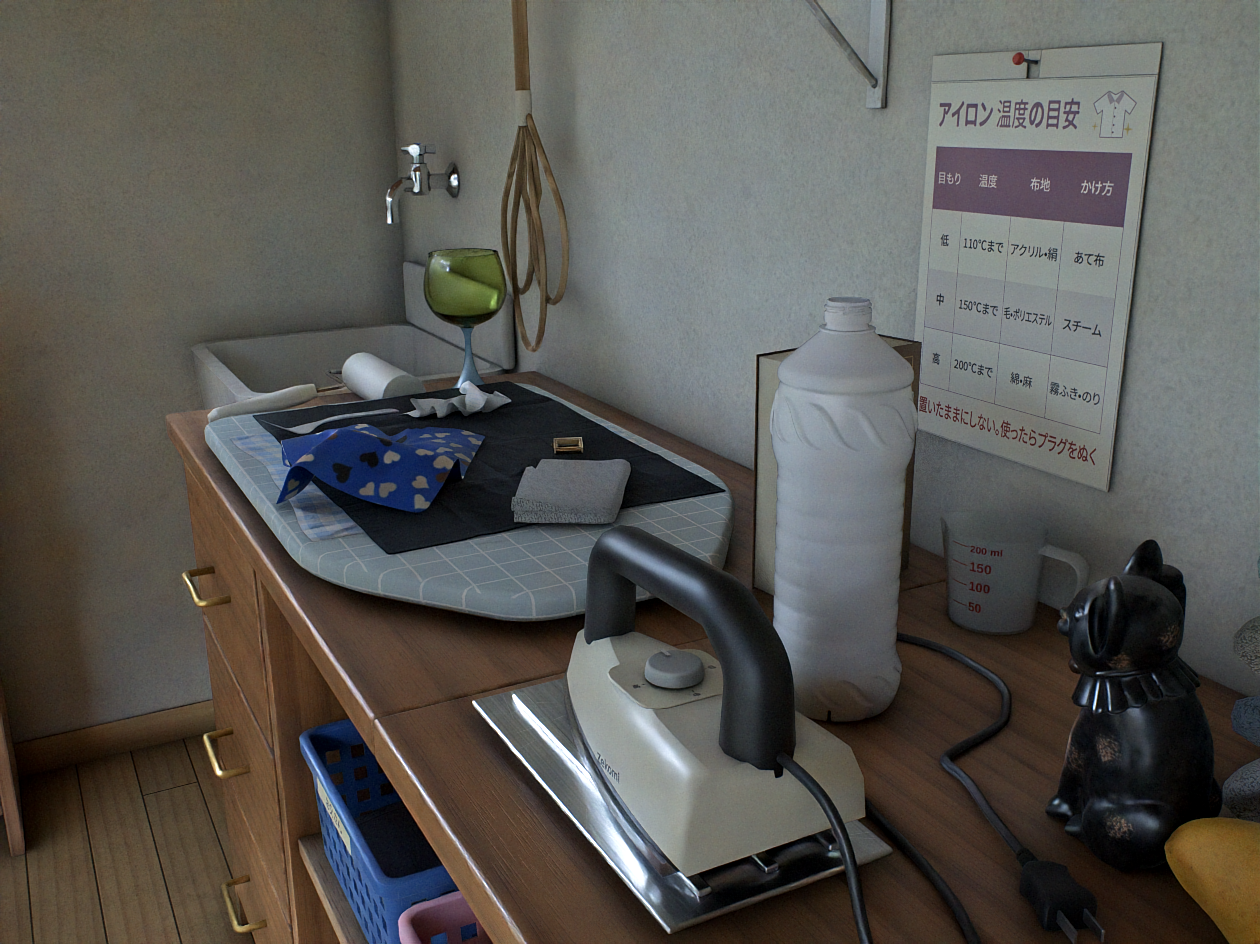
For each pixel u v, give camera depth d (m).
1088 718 0.613
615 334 1.507
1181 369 0.793
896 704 0.775
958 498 0.998
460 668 0.831
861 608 0.730
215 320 2.096
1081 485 0.881
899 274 1.022
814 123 1.094
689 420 1.374
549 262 1.651
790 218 1.147
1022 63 0.870
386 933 1.000
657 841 0.581
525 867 0.616
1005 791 0.678
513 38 1.510
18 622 2.074
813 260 1.125
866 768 0.702
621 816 0.615
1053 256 0.868
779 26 1.120
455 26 1.828
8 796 1.883
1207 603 0.802
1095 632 0.607
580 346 1.603
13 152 1.895
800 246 1.140
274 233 2.105
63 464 2.043
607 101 1.436
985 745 0.725
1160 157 0.785
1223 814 0.655
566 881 0.604
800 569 0.733
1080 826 0.629
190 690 2.243
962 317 0.958
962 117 0.928
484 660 0.843
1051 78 0.849
